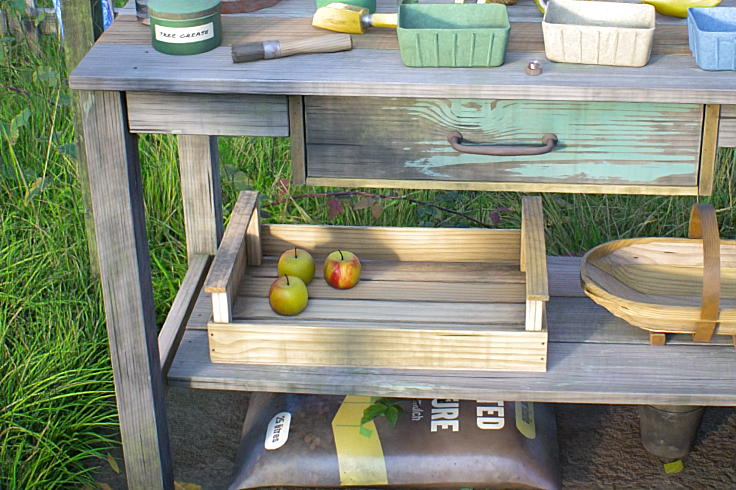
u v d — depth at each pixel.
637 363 2.038
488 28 1.828
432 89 1.709
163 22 1.787
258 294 2.224
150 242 2.821
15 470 1.995
